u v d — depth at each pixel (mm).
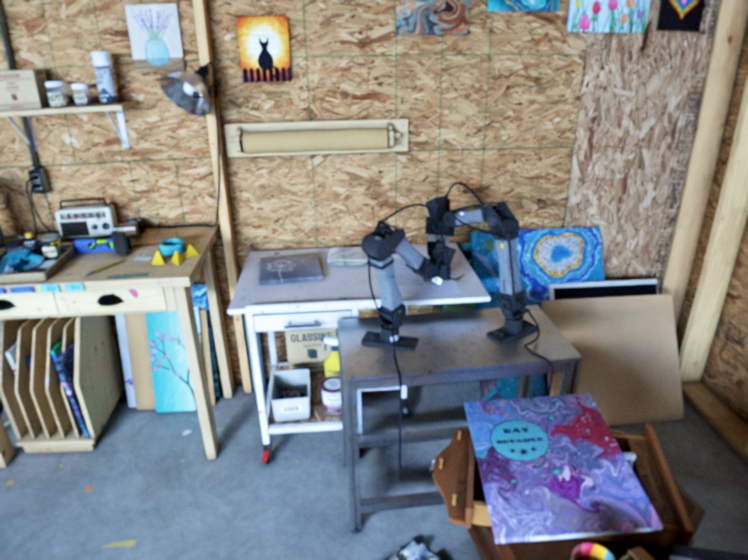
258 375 2076
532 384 2486
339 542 1878
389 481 2145
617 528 1213
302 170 2350
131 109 2182
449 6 2103
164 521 1963
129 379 2568
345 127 2270
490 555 1401
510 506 1302
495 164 2410
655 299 2515
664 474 1376
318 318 1994
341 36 2135
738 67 2284
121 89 2146
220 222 2417
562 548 1282
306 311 1980
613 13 2158
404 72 2213
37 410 2214
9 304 1881
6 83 1959
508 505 1305
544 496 1319
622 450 1567
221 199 2284
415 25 2123
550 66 2248
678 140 2429
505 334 1824
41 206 2315
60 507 2015
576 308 2490
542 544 1295
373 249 1592
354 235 2497
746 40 2222
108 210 2234
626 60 2261
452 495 1430
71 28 2033
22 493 2076
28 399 2249
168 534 1908
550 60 2238
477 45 2191
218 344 2537
